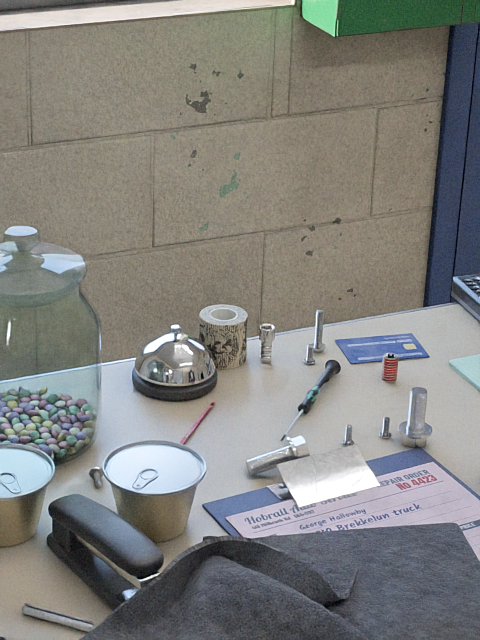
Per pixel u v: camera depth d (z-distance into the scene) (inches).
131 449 55.33
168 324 108.86
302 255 111.04
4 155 98.79
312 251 111.25
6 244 101.35
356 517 55.78
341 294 113.81
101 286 105.47
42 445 58.29
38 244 102.28
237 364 65.60
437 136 111.59
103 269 105.00
